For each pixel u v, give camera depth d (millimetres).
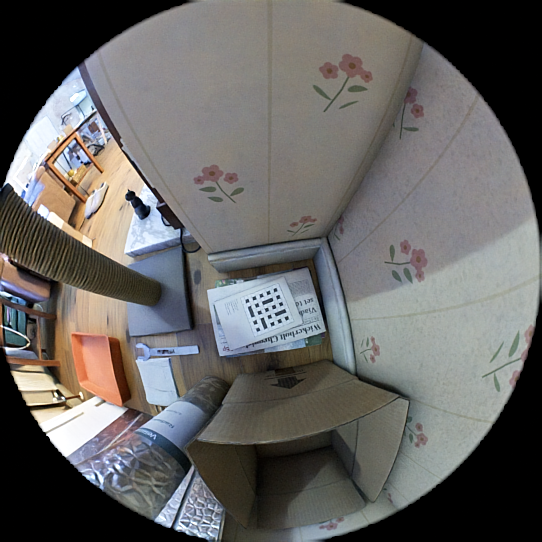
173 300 402
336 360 349
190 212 217
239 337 373
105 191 622
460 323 64
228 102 84
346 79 58
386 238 178
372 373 215
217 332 383
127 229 516
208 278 447
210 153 134
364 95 70
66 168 914
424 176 88
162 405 304
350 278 296
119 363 327
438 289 98
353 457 137
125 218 538
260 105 92
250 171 170
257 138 127
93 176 795
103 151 1070
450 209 69
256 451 261
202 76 53
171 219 392
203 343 388
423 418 66
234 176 173
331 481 108
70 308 389
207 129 106
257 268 455
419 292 127
